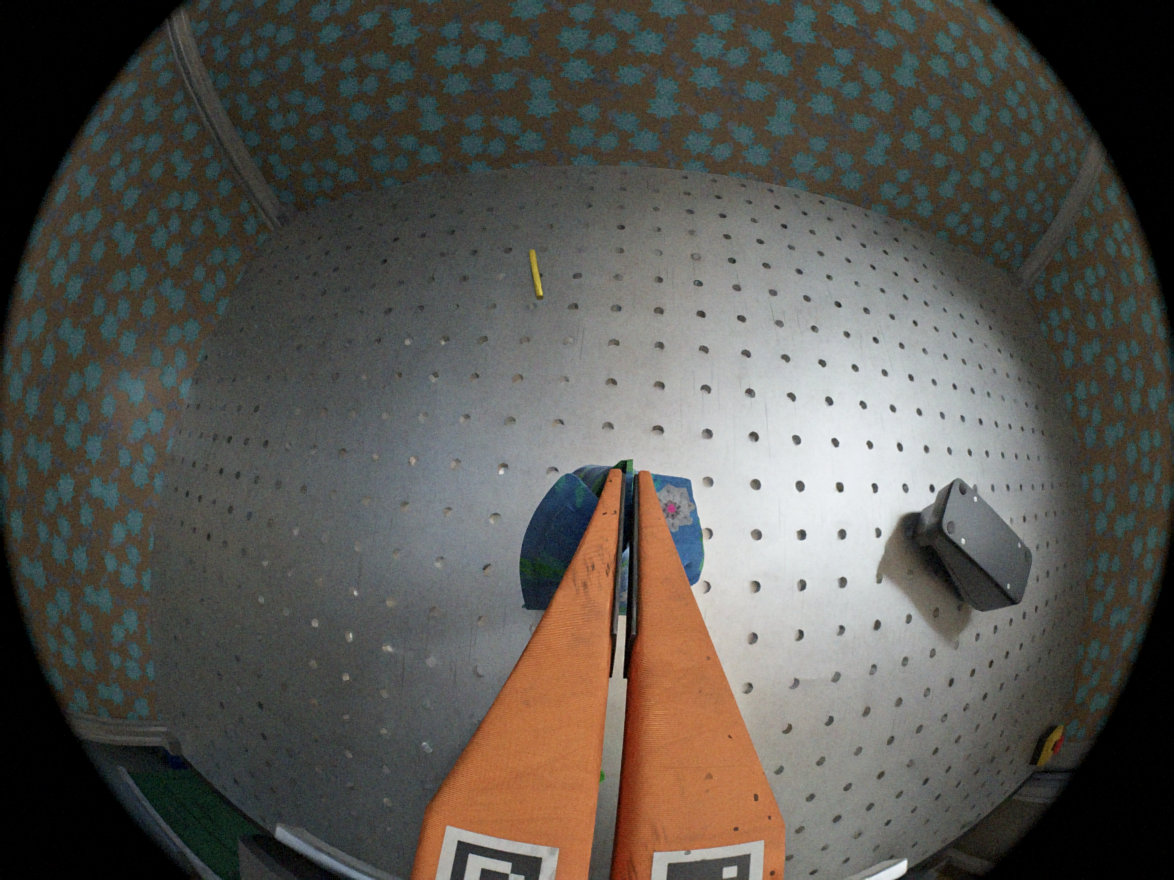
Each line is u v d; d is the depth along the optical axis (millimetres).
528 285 497
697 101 451
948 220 488
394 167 587
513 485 404
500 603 362
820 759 280
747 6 265
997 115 196
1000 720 217
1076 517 301
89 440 238
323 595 366
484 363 458
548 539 149
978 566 254
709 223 530
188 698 289
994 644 276
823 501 378
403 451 424
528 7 310
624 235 524
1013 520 335
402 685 331
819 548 361
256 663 330
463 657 343
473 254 539
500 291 496
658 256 506
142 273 314
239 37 172
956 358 433
